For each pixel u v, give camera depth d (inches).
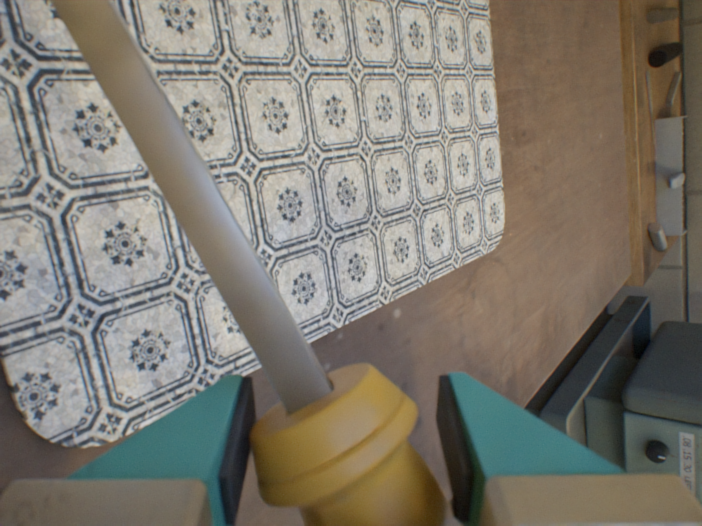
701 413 36.34
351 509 3.94
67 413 7.20
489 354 16.71
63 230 7.07
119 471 3.53
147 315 8.00
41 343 6.93
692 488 38.60
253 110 9.32
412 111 12.85
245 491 9.71
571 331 22.16
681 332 45.48
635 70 39.30
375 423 3.92
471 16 14.75
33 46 6.72
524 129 17.97
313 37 10.32
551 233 20.11
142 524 2.99
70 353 7.20
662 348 43.58
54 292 7.02
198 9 8.44
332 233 10.93
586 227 23.04
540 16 18.57
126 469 3.55
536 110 18.64
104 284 7.50
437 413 4.80
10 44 6.53
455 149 14.40
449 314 14.81
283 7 9.73
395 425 3.98
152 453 3.70
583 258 22.91
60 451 7.30
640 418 39.35
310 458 3.79
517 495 3.16
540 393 43.10
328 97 10.69
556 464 3.57
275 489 3.92
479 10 15.07
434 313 14.23
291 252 10.11
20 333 6.74
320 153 10.59
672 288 57.51
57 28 6.92
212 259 4.14
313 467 3.78
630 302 52.91
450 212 14.34
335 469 3.75
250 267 4.16
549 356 20.42
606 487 3.21
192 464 3.59
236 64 9.01
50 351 7.01
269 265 9.72
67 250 7.12
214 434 3.90
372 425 3.90
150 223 7.98
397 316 12.99
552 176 19.96
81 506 3.10
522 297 18.39
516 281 17.97
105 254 7.50
